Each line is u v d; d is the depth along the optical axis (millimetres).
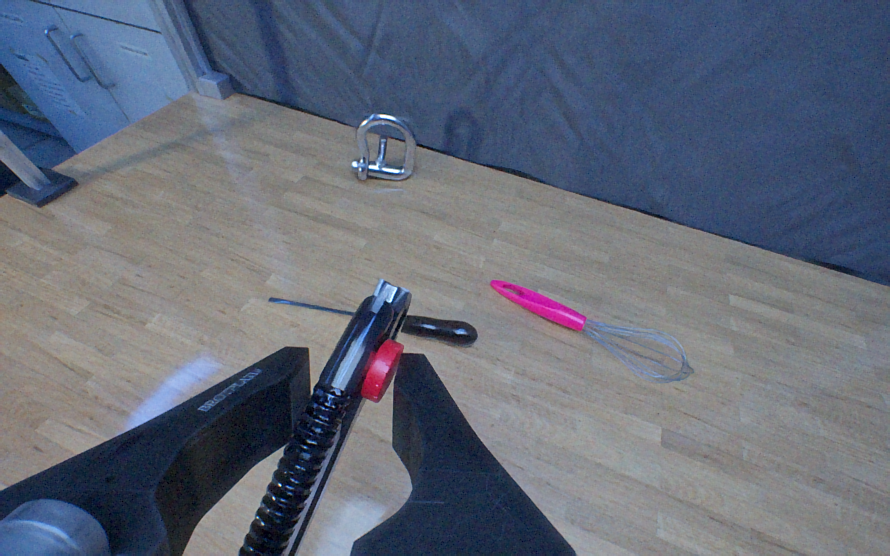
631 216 605
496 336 456
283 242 525
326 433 120
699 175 541
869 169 461
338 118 716
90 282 466
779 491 370
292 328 445
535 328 466
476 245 545
